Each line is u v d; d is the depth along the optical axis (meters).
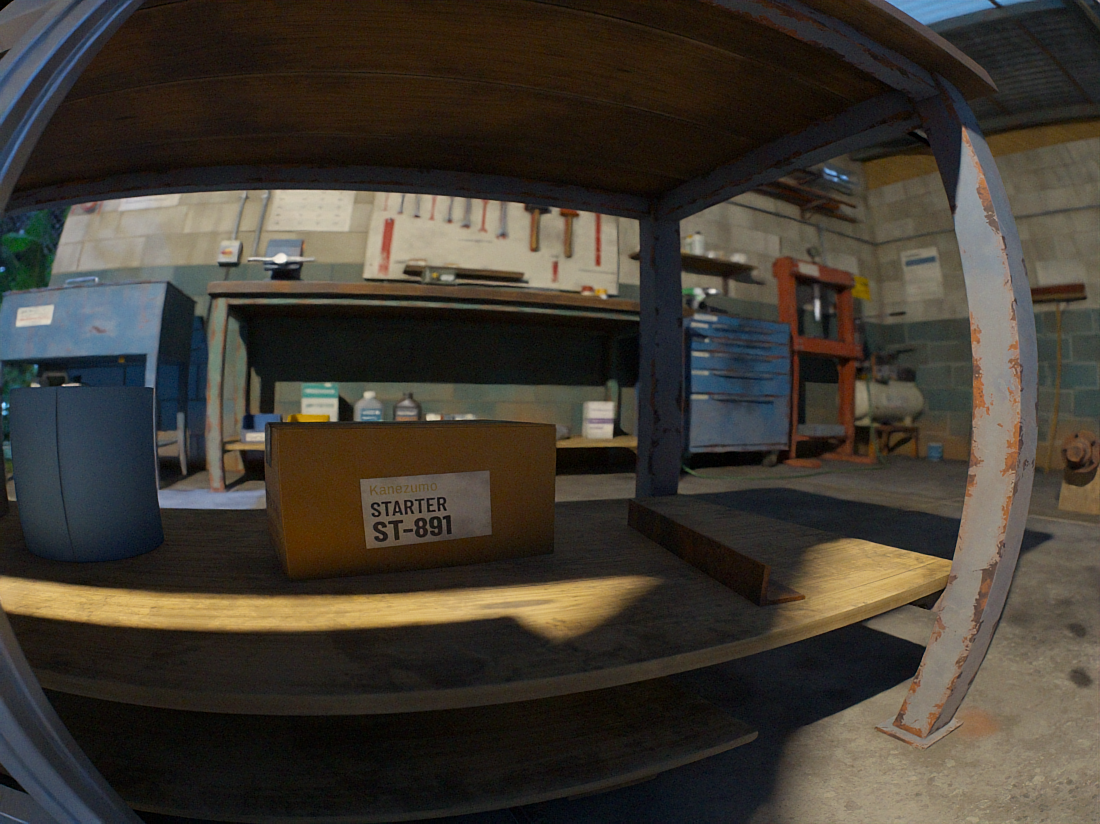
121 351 1.574
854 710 0.463
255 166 0.633
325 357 2.472
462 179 0.748
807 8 0.270
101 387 0.368
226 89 0.400
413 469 0.450
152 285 1.598
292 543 0.397
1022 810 0.178
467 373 2.724
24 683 0.101
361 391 2.545
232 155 0.586
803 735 0.428
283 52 0.351
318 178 0.672
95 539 0.359
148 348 1.617
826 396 3.593
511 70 0.449
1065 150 1.923
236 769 0.245
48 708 0.108
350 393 2.526
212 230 2.196
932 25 1.437
